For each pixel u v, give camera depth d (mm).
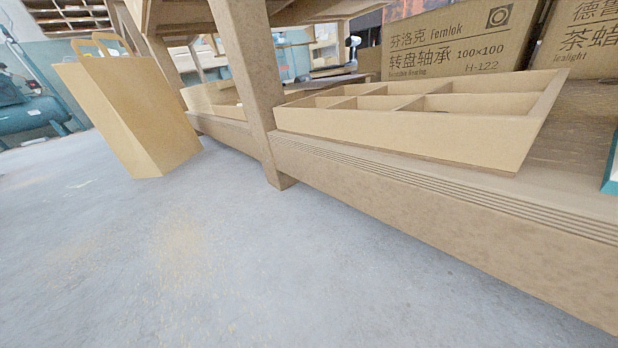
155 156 690
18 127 2565
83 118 3191
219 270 308
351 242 308
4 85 2378
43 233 511
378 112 205
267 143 404
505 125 136
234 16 294
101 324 267
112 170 893
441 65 410
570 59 315
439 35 391
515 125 133
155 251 373
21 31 2590
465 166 167
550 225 127
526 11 303
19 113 2507
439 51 402
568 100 254
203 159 791
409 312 214
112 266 359
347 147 254
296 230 353
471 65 377
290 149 346
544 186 135
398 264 263
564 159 155
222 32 330
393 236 304
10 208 713
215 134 743
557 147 171
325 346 202
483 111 216
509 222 143
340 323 217
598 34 287
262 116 376
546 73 230
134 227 457
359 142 242
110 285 322
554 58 327
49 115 2667
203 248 357
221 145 920
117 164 967
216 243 362
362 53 1057
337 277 263
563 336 177
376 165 214
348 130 246
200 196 528
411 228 218
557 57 324
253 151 502
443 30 383
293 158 353
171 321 253
